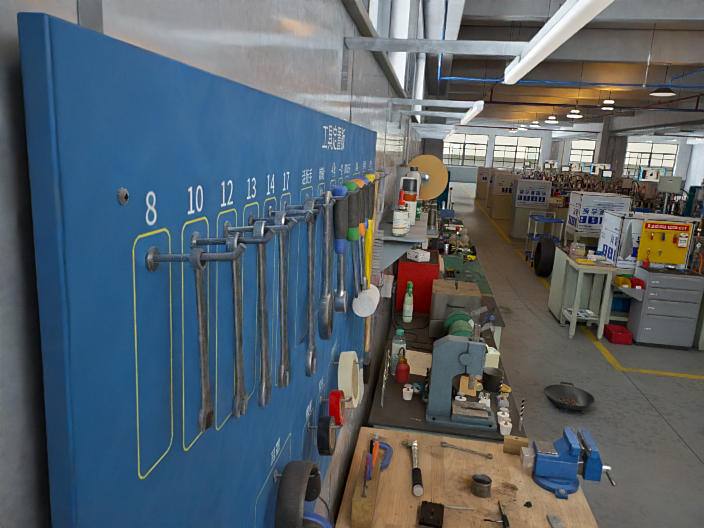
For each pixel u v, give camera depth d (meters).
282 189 0.614
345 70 1.109
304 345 0.810
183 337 0.387
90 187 0.267
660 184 9.005
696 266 5.743
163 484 0.377
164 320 0.356
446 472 1.778
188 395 0.405
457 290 3.102
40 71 0.235
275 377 0.656
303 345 0.803
